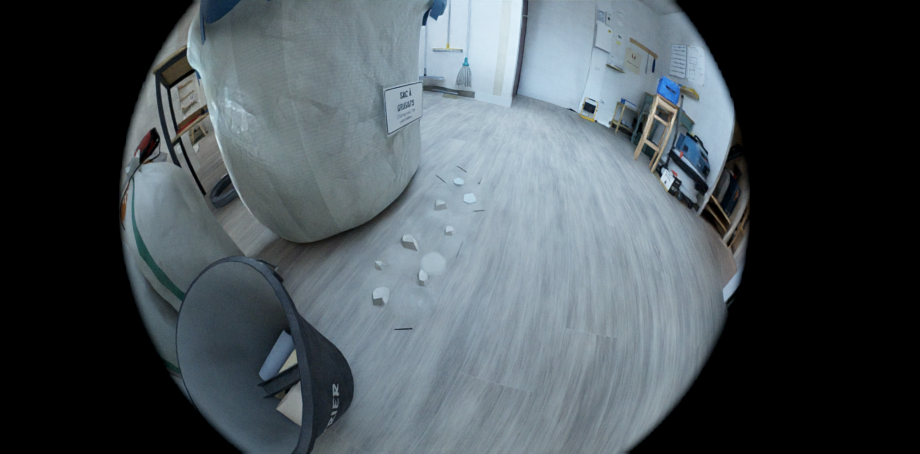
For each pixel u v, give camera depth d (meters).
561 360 0.254
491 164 0.792
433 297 0.381
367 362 0.268
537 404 0.191
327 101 0.244
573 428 0.115
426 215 0.560
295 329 0.121
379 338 0.308
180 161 0.636
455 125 1.137
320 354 0.155
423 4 0.316
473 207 0.591
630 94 1.552
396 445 0.140
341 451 0.102
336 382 0.156
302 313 0.319
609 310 0.313
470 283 0.406
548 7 1.414
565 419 0.143
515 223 0.544
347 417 0.172
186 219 0.126
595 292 0.359
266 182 0.258
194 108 1.718
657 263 0.379
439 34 1.461
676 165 0.735
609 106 1.891
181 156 0.636
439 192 0.640
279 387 0.154
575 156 0.949
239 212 0.525
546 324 0.322
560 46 1.759
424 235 0.506
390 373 0.257
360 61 0.257
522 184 0.694
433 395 0.229
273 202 0.292
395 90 0.336
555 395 0.197
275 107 0.193
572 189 0.691
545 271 0.422
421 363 0.276
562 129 1.339
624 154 1.179
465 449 0.135
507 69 1.450
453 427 0.176
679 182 0.666
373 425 0.169
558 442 0.099
